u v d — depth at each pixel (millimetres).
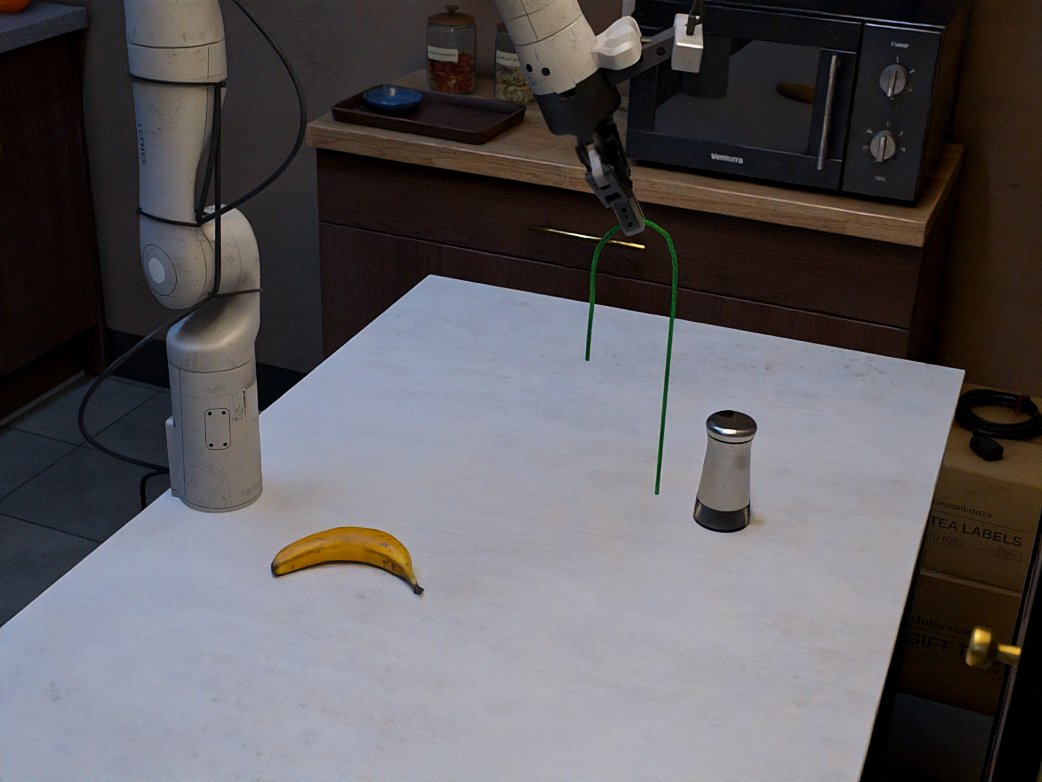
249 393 1542
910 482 1685
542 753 1245
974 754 2364
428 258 2517
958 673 2440
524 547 1536
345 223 2556
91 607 1416
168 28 1334
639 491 1648
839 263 2225
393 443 1731
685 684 1336
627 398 1857
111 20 3084
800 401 1864
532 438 1753
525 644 1384
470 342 1996
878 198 2207
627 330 2048
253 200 3130
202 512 1579
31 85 3039
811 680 1347
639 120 2268
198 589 1449
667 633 1406
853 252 2209
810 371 1945
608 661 1364
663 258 2339
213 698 1298
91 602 1423
